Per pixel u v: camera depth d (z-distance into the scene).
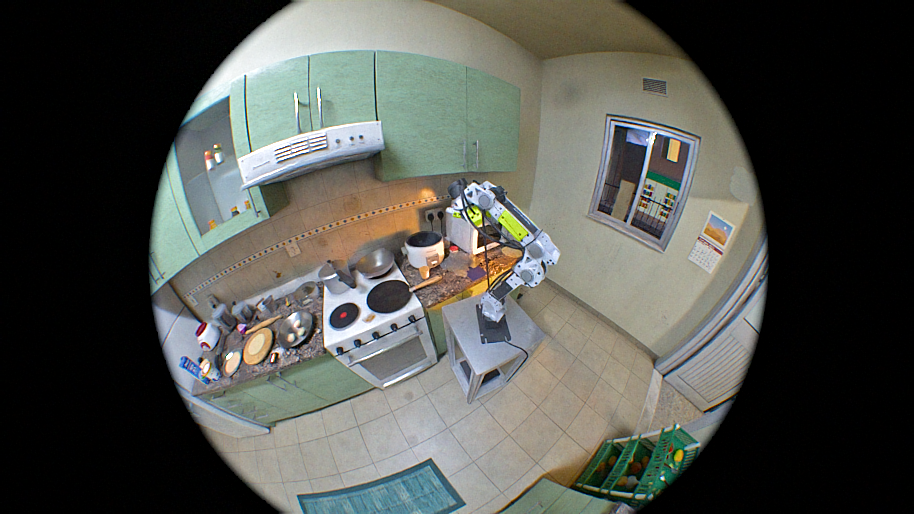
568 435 0.707
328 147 0.389
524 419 0.894
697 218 0.492
